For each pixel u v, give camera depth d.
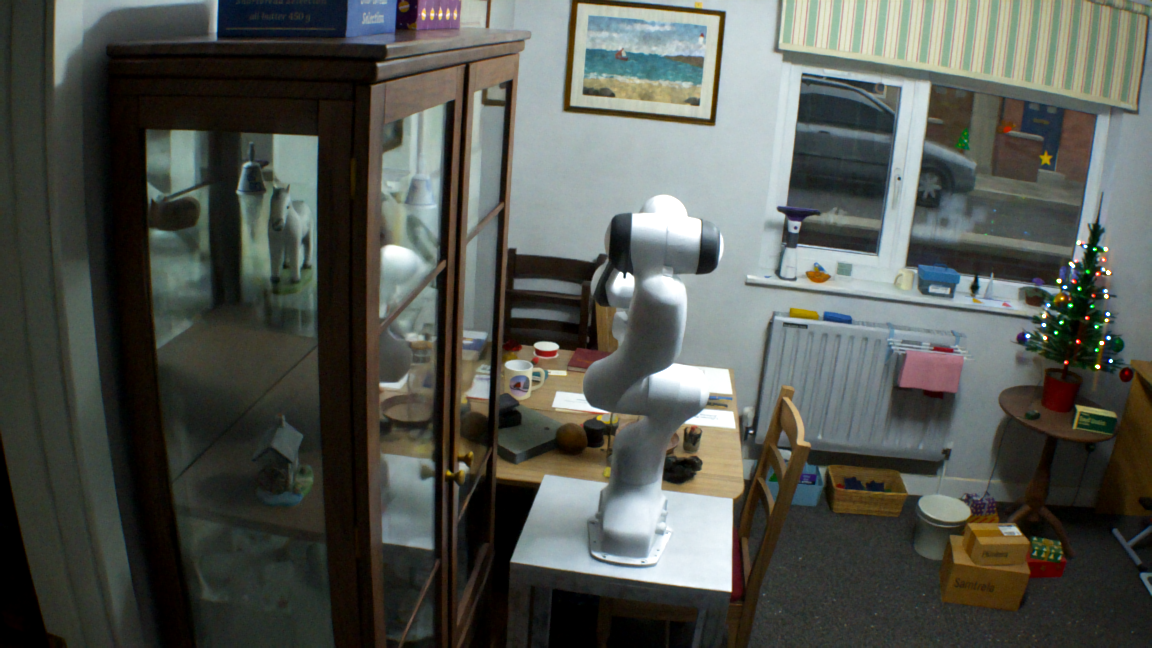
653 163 3.562
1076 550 3.422
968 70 3.236
